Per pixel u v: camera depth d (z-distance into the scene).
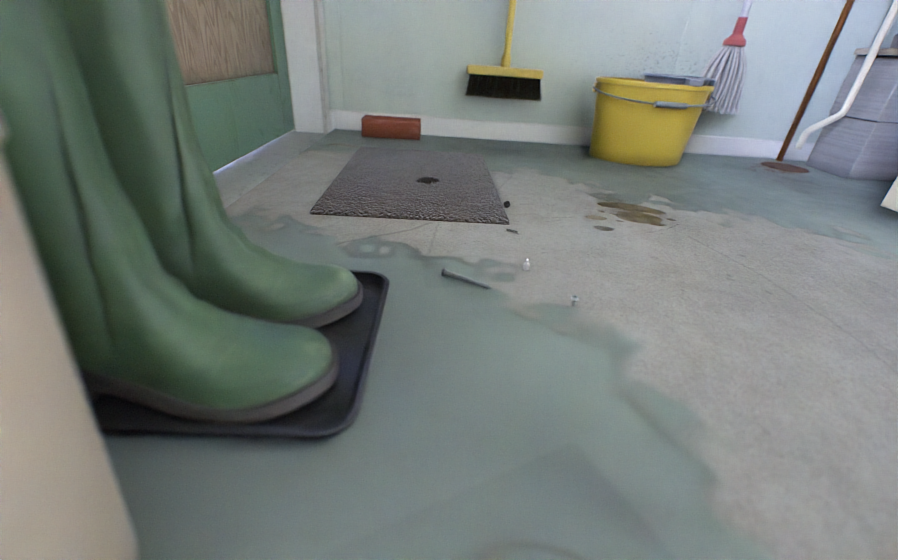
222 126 0.982
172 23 0.798
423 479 0.327
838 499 0.336
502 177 1.132
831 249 0.825
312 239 0.701
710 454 0.367
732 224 0.918
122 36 0.340
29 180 0.274
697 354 0.494
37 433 0.168
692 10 1.413
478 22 1.423
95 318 0.330
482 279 0.620
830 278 0.706
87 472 0.203
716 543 0.298
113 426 0.325
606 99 1.331
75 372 0.208
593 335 0.513
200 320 0.363
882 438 0.397
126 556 0.243
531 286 0.611
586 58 1.481
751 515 0.319
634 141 1.336
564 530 0.299
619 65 1.493
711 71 1.426
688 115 1.303
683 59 1.485
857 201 1.162
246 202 0.834
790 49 1.473
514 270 0.652
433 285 0.594
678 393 0.433
